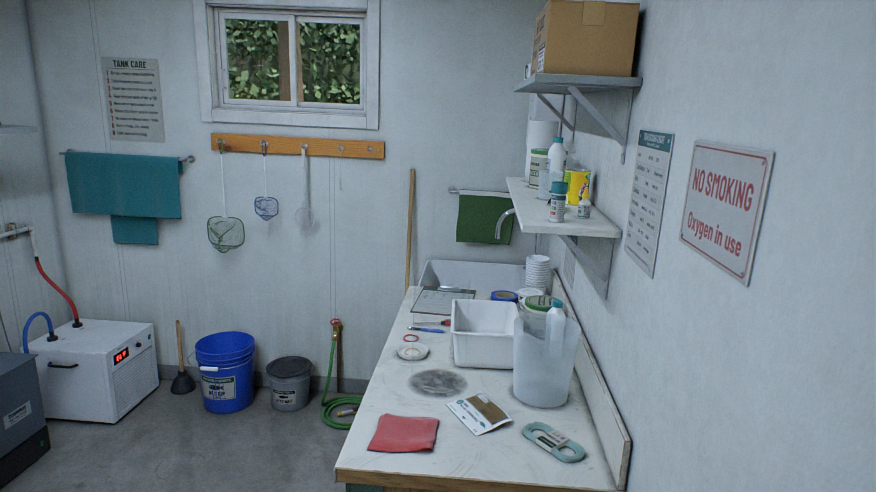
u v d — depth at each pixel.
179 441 2.704
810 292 0.568
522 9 2.619
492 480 1.169
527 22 2.633
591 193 1.694
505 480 1.169
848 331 0.508
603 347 1.426
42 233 2.963
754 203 0.686
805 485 0.557
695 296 0.860
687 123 0.937
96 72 2.832
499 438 1.316
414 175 2.860
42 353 2.710
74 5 2.753
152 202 2.912
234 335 3.124
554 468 1.216
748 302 0.694
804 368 0.571
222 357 2.848
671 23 1.050
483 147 2.799
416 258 2.976
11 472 2.368
